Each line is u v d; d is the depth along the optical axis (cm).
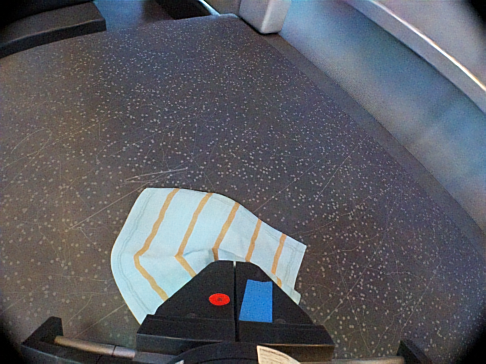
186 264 19.0
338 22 39.3
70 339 8.4
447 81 30.6
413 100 35.4
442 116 33.0
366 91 40.9
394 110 38.4
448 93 31.1
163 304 10.9
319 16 41.4
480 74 26.9
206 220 21.1
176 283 18.9
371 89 40.0
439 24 28.2
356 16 36.5
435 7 27.6
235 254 18.7
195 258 19.3
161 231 21.3
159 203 21.6
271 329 9.0
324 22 41.2
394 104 38.0
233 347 6.7
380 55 36.4
